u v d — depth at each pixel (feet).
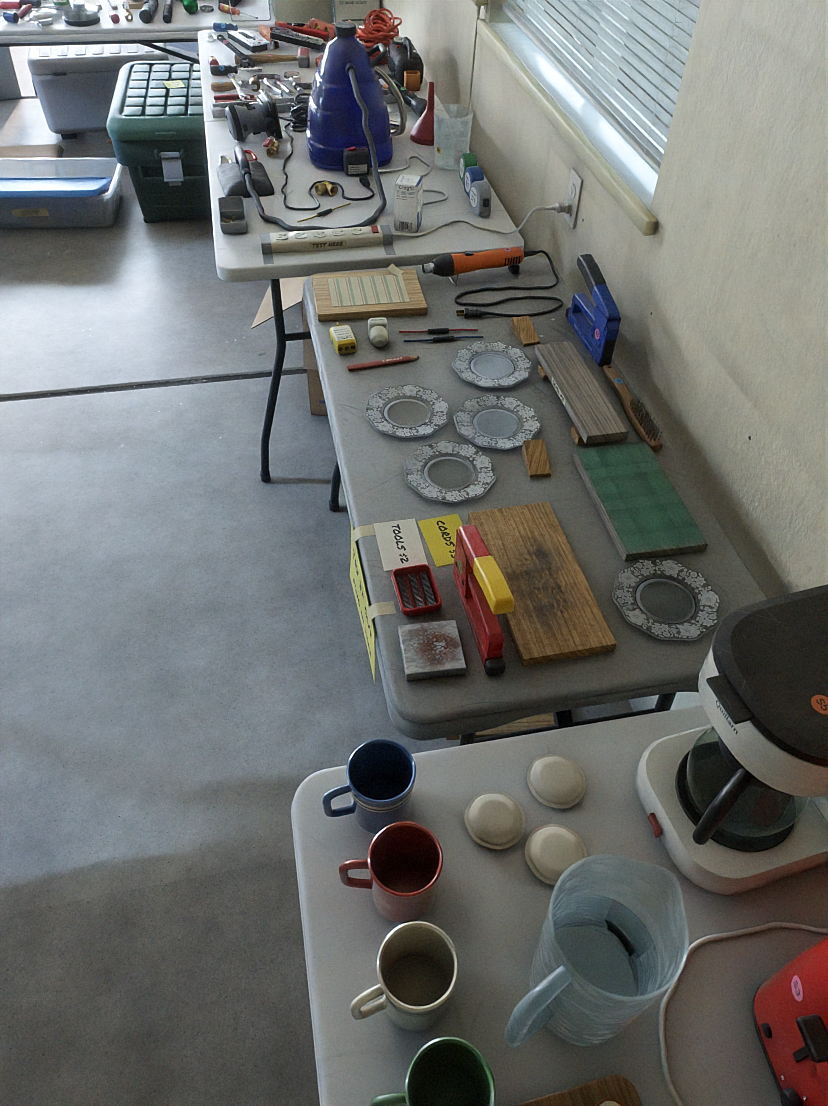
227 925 5.287
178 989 5.029
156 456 8.394
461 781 3.389
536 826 3.264
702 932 3.006
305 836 3.215
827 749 2.388
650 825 3.279
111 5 10.616
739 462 4.521
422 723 3.637
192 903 5.376
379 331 5.470
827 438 3.784
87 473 8.193
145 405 8.966
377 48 7.236
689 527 4.348
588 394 5.051
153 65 11.974
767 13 3.833
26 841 5.635
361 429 4.949
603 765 3.454
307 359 8.149
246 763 6.065
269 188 7.085
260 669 6.636
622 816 3.302
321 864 3.141
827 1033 2.322
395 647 3.846
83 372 9.353
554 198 6.693
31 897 5.383
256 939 5.233
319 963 2.903
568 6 6.349
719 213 4.409
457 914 3.027
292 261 6.330
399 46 9.020
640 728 3.580
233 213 6.713
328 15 13.455
